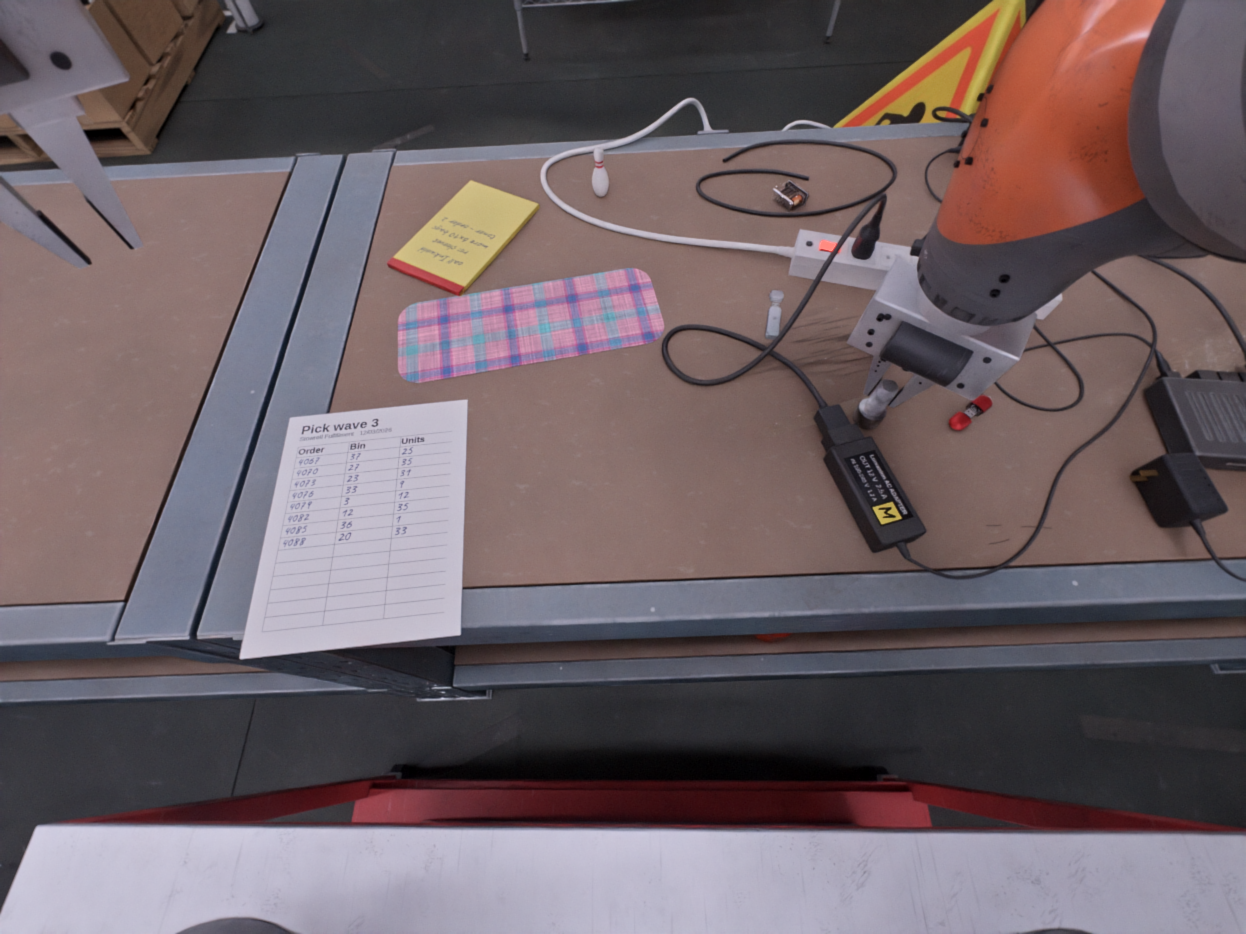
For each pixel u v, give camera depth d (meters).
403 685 1.012
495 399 0.655
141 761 1.286
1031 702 1.276
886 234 0.761
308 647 0.527
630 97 2.480
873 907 0.446
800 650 1.066
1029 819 0.716
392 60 2.702
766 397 0.642
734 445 0.614
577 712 1.301
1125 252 0.321
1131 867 0.452
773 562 0.550
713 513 0.577
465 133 2.398
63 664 1.104
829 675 1.085
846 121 1.797
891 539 0.526
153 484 0.617
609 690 1.321
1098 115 0.268
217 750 1.291
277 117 2.508
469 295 0.734
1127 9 0.252
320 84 2.624
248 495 0.608
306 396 0.668
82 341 0.722
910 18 2.711
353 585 0.554
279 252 0.790
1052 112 0.278
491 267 0.759
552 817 1.020
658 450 0.614
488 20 2.853
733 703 1.298
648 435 0.624
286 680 1.075
